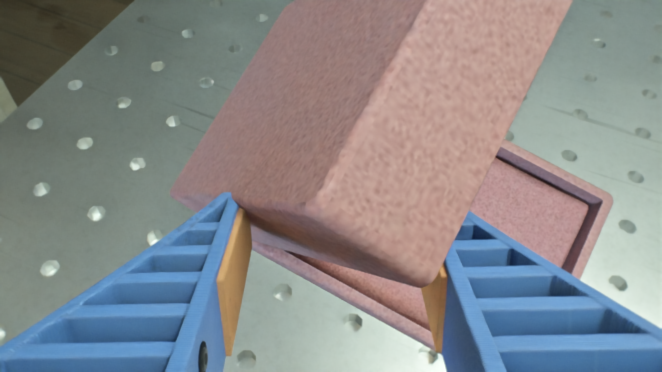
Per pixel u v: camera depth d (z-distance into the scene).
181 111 0.488
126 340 0.081
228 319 0.092
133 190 0.438
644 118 0.493
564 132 0.481
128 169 0.450
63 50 1.704
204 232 0.103
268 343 0.367
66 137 0.469
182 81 0.510
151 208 0.428
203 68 0.521
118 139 0.468
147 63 0.524
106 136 0.470
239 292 0.104
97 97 0.497
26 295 0.384
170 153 0.460
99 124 0.478
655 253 0.412
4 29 1.757
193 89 0.505
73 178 0.444
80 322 0.080
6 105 0.979
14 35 1.741
